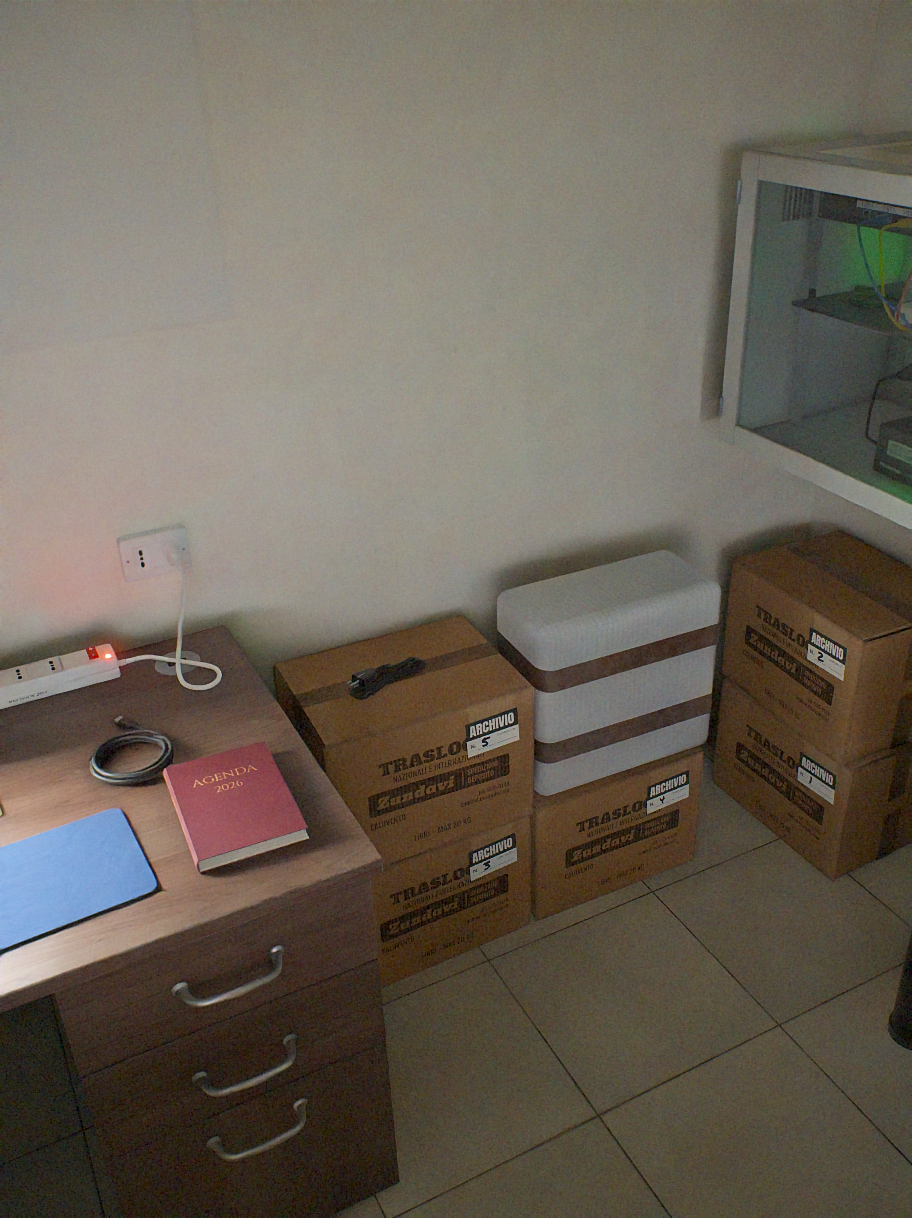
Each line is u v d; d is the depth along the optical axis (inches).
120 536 75.07
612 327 86.01
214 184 68.20
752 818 101.93
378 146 71.79
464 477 85.68
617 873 93.56
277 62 66.87
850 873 95.31
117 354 69.88
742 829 100.67
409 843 81.10
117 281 68.03
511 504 88.82
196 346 71.94
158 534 75.24
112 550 75.23
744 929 90.15
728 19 79.32
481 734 79.37
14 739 67.02
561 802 86.77
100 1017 53.89
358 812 77.73
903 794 93.94
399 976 86.49
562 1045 80.94
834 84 85.80
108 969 51.87
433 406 81.79
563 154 77.95
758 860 97.09
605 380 87.85
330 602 84.96
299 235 71.92
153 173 66.36
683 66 79.28
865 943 88.42
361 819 78.14
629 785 89.38
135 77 63.76
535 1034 81.87
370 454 81.10
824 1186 70.89
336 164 71.06
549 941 89.74
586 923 91.31
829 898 92.83
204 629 81.00
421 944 86.18
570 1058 79.94
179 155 66.59
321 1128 64.98
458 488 85.86
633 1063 79.39
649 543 97.45
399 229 74.82
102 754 65.19
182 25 63.72
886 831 95.10
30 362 67.73
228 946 55.69
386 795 78.17
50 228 65.08
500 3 71.46
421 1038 81.90
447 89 72.26
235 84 66.33
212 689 71.08
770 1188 70.89
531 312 82.18
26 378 68.02
